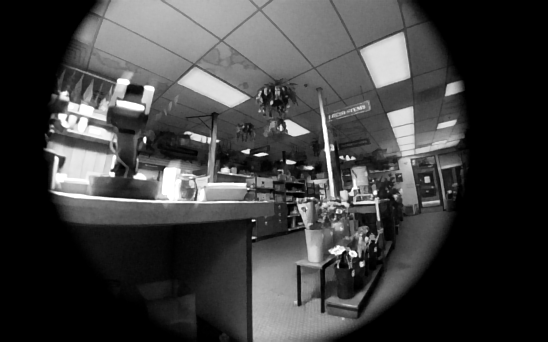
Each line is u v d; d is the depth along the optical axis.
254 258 2.870
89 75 2.611
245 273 0.495
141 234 0.702
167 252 0.760
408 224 5.105
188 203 0.362
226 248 0.566
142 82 2.908
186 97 3.403
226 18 1.896
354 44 2.215
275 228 4.640
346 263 1.445
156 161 5.439
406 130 5.076
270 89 2.653
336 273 1.352
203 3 1.715
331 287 1.725
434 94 3.201
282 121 3.705
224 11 1.815
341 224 1.902
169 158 5.765
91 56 2.235
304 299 1.524
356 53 2.366
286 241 4.118
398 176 8.374
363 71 2.715
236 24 1.974
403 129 5.000
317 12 1.822
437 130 5.086
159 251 0.737
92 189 0.347
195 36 2.109
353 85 3.073
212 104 3.668
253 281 1.973
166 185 0.856
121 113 0.378
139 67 2.557
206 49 2.315
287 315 1.279
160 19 1.850
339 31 2.043
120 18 1.765
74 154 2.099
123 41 2.079
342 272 1.316
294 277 2.059
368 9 1.738
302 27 2.012
